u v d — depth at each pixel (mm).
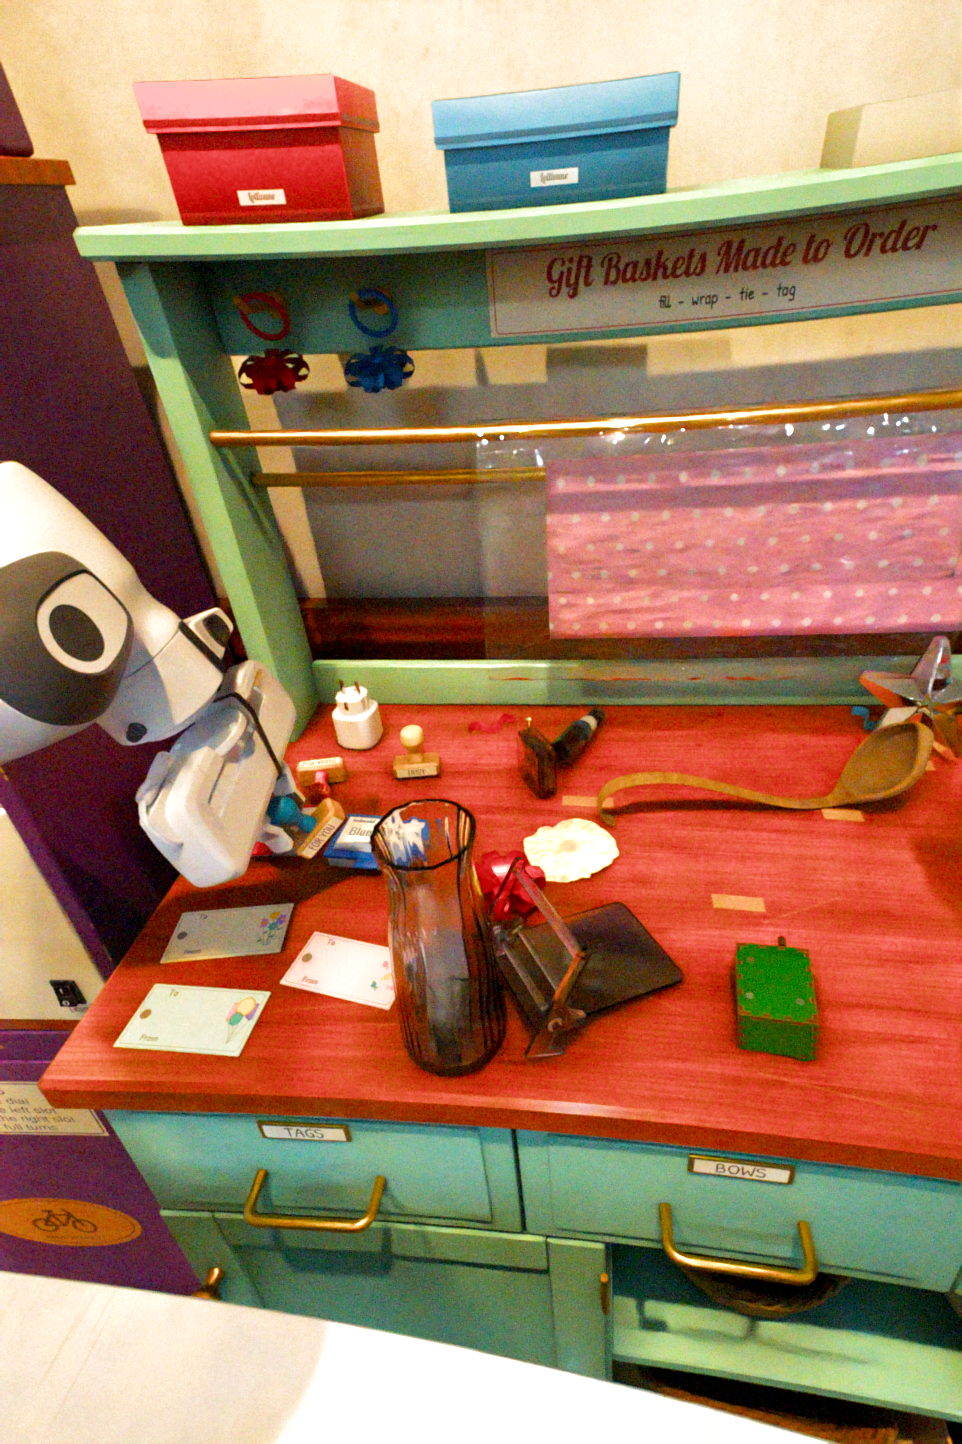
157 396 902
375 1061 578
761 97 703
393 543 968
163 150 587
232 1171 660
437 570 982
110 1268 1180
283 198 596
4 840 680
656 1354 842
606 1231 648
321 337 750
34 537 454
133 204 802
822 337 794
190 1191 687
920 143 552
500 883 696
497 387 850
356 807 823
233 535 783
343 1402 504
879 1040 569
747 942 643
